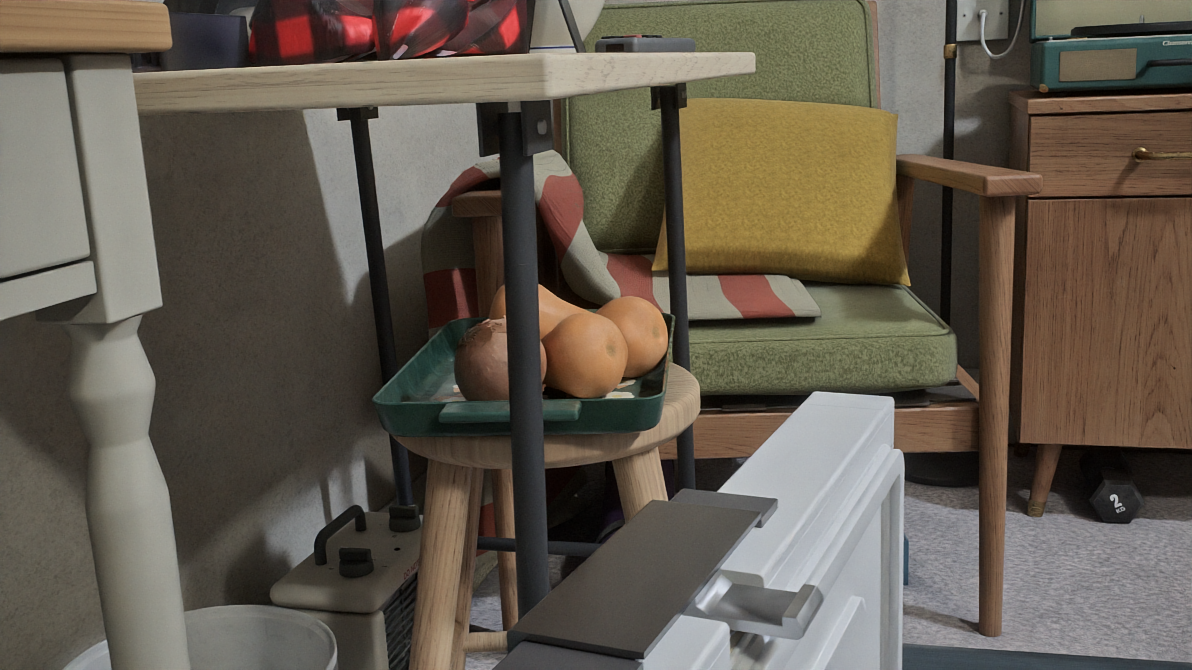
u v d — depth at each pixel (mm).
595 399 853
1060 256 1699
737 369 1426
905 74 2092
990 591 1458
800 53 1884
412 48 661
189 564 1186
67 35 479
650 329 976
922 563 1691
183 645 585
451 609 946
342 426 1496
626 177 1866
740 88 1891
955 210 2123
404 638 1196
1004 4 2011
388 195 1615
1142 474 1999
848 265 1628
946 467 2011
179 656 581
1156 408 1713
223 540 1243
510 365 662
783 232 1629
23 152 474
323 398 1447
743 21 1900
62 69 495
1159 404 1711
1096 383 1726
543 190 1441
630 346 966
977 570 1660
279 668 1049
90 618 1045
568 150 1900
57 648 1005
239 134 1261
